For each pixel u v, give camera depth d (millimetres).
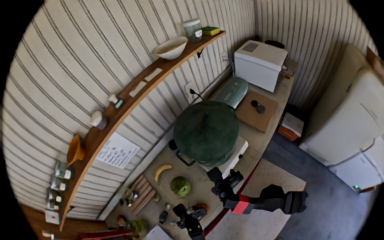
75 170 346
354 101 337
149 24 417
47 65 158
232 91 916
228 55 1009
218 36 553
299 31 736
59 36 144
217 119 550
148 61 530
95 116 362
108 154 582
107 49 348
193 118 586
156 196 730
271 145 1543
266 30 1048
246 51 834
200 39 560
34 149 178
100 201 634
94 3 172
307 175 1145
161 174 834
